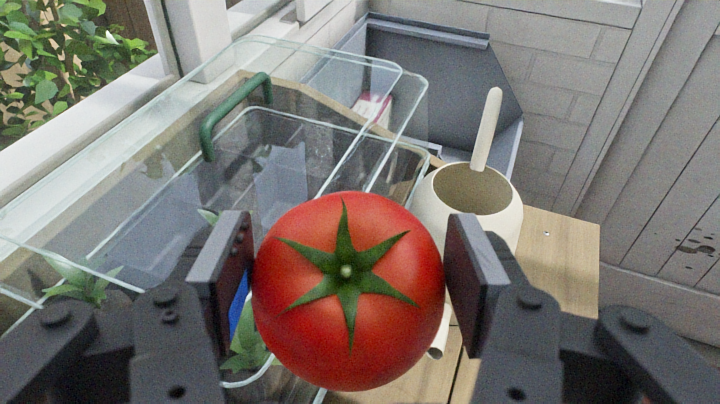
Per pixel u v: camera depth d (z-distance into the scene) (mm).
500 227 376
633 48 924
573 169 1146
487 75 997
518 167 1196
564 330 93
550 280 503
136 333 83
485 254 111
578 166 1136
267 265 126
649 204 1193
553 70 1006
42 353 78
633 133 1078
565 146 1110
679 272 1293
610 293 1422
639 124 1060
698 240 1208
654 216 1210
